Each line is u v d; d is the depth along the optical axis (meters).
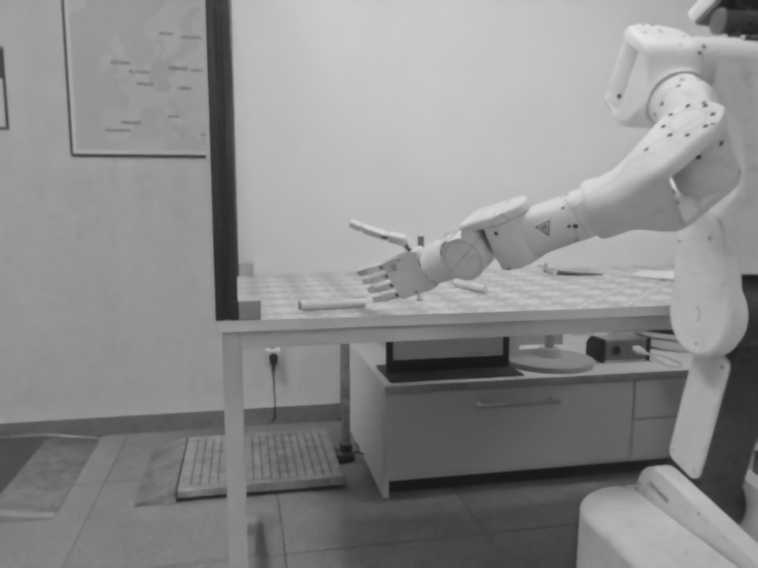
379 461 2.233
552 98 1.982
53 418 2.754
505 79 1.947
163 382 2.820
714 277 1.125
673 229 0.928
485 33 1.918
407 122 1.909
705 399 1.234
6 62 2.548
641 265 2.112
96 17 2.583
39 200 2.635
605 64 2.000
